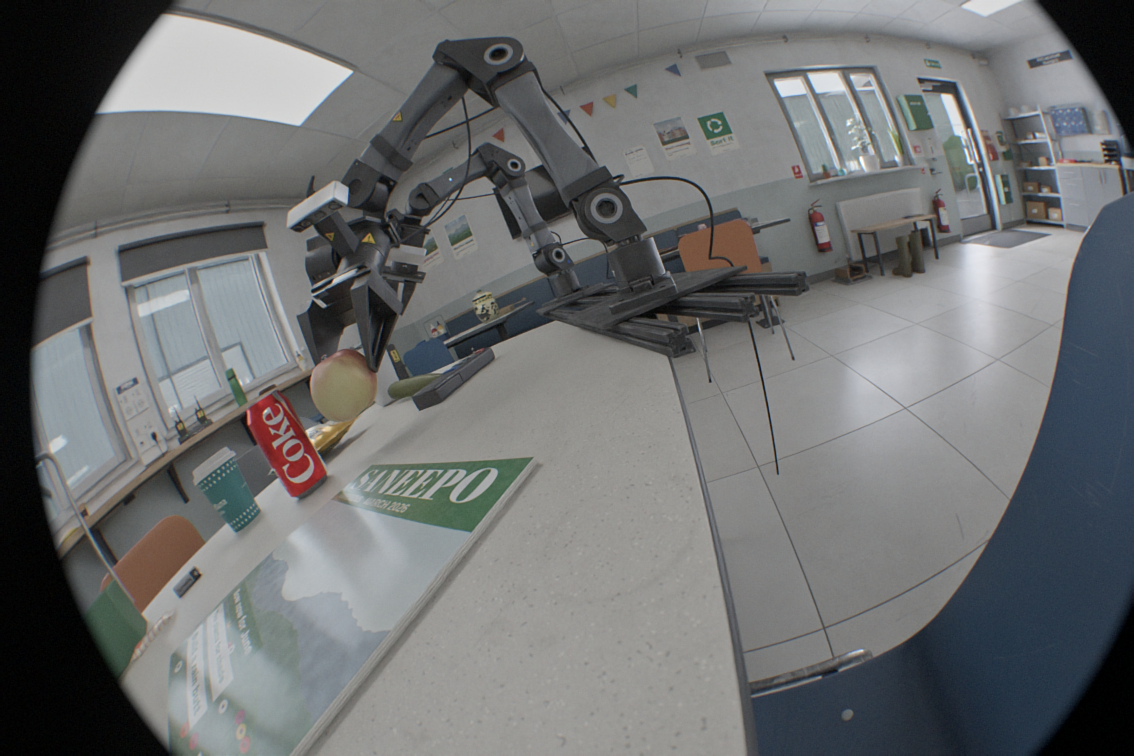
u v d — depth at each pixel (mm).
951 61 1460
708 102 2454
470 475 181
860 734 123
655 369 245
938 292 1661
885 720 120
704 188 2789
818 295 2596
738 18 1756
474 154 709
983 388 807
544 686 63
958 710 74
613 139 2695
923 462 755
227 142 863
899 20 1259
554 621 83
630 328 310
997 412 681
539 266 852
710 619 69
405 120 310
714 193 2795
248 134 964
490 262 3229
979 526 465
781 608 628
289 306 1950
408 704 59
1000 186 1924
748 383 1728
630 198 2897
